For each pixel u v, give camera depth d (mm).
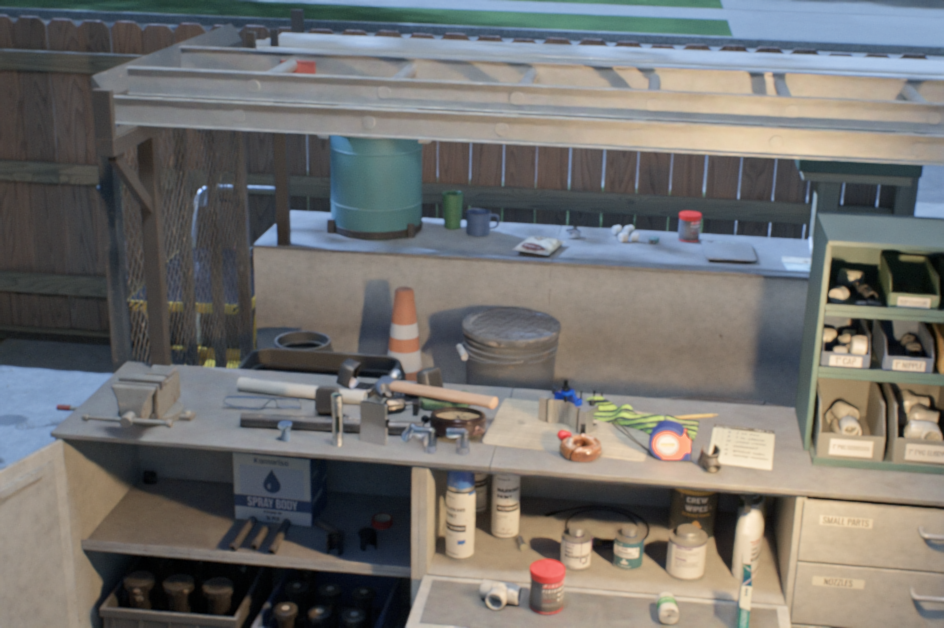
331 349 4333
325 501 3371
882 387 3121
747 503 2961
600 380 4465
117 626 3232
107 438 2987
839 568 2875
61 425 3039
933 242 2831
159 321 3332
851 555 2861
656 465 2919
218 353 4268
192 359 3956
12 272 6278
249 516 3294
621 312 4377
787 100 2929
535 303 4404
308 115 3045
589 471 2882
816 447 2971
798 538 2880
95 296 6293
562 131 2985
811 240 4588
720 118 2960
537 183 5851
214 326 4143
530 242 4431
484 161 5849
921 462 2924
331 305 4496
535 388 4151
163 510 3338
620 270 4331
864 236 2863
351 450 2952
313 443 2982
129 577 3279
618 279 4342
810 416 2981
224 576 3533
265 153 5959
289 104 3042
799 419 3122
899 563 2853
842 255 3082
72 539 3113
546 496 3392
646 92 2961
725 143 2949
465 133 3014
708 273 4298
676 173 5762
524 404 3217
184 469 3496
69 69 5903
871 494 2811
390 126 3030
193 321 3960
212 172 4026
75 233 6200
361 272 4443
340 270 4450
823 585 2892
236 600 3413
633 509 3342
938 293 2883
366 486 3446
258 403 3188
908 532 2827
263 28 5775
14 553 2918
